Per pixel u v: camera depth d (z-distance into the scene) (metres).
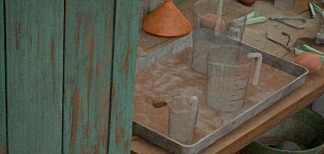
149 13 2.500
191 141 1.855
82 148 1.595
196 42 2.317
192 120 1.938
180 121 1.930
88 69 1.518
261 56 2.228
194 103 2.012
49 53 1.417
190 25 2.411
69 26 1.432
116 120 1.643
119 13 1.523
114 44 1.547
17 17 1.324
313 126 2.942
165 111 1.966
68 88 1.493
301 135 2.982
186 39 2.276
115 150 1.680
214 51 2.281
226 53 2.276
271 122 1.998
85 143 1.597
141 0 2.242
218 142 1.866
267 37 2.384
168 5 2.365
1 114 1.379
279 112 2.014
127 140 1.702
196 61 2.217
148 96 2.025
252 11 2.565
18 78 1.379
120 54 1.572
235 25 2.291
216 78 2.138
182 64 2.195
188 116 1.954
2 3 1.287
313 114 2.946
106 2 1.488
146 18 2.396
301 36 2.425
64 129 1.528
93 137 1.610
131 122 1.689
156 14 2.369
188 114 1.962
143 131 1.840
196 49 2.284
